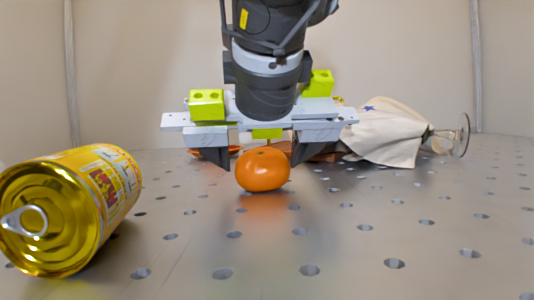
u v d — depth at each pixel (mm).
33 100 672
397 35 803
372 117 390
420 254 156
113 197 172
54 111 755
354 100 828
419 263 147
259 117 236
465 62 809
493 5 700
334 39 807
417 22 797
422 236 178
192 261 166
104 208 155
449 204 232
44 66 712
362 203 254
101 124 844
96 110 839
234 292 134
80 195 146
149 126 843
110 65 822
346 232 195
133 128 845
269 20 170
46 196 142
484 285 118
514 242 152
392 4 792
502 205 215
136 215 258
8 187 136
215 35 809
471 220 194
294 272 149
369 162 448
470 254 154
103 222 152
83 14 803
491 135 718
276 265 158
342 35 805
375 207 241
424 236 178
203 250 180
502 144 545
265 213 243
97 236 146
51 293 128
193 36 810
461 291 117
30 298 121
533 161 363
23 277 140
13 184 137
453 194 258
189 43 812
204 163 529
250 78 205
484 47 769
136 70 823
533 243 151
